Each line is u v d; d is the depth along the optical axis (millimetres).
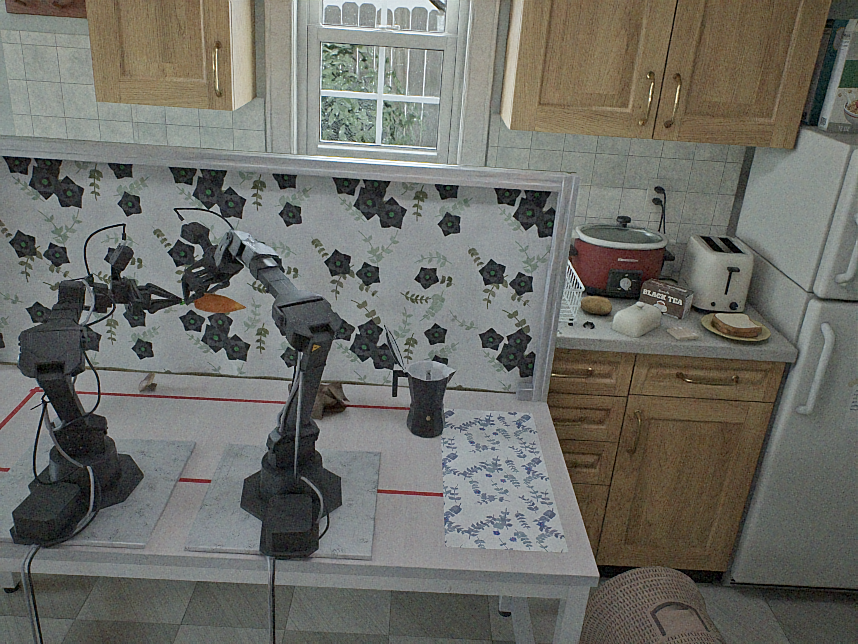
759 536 2322
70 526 1428
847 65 2041
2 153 1765
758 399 2171
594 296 2203
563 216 1831
